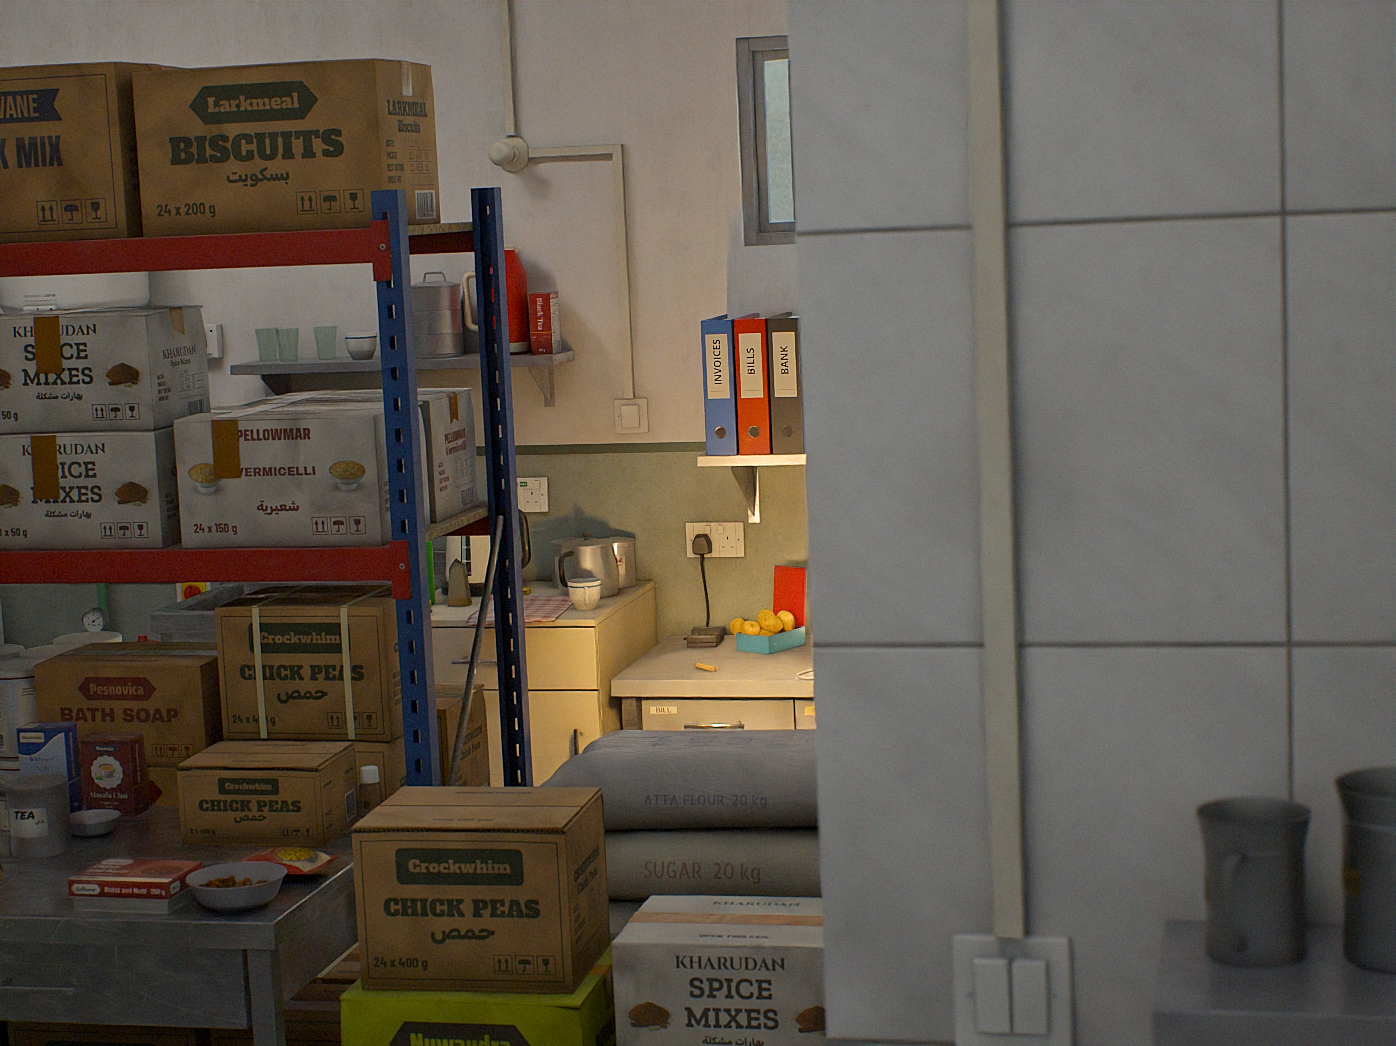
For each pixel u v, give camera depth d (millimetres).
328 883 3677
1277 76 1693
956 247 1758
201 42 6306
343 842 3899
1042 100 1730
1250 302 1717
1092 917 1802
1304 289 1708
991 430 1748
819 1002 3386
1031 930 1814
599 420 6206
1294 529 1732
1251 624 1747
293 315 6352
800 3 1759
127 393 4171
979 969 1808
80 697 4279
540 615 5715
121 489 4192
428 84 4356
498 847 3460
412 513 4057
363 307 6306
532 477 6266
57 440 4205
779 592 6062
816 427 1799
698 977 3416
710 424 5844
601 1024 3529
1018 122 1736
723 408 5832
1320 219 1699
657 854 4205
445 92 6179
